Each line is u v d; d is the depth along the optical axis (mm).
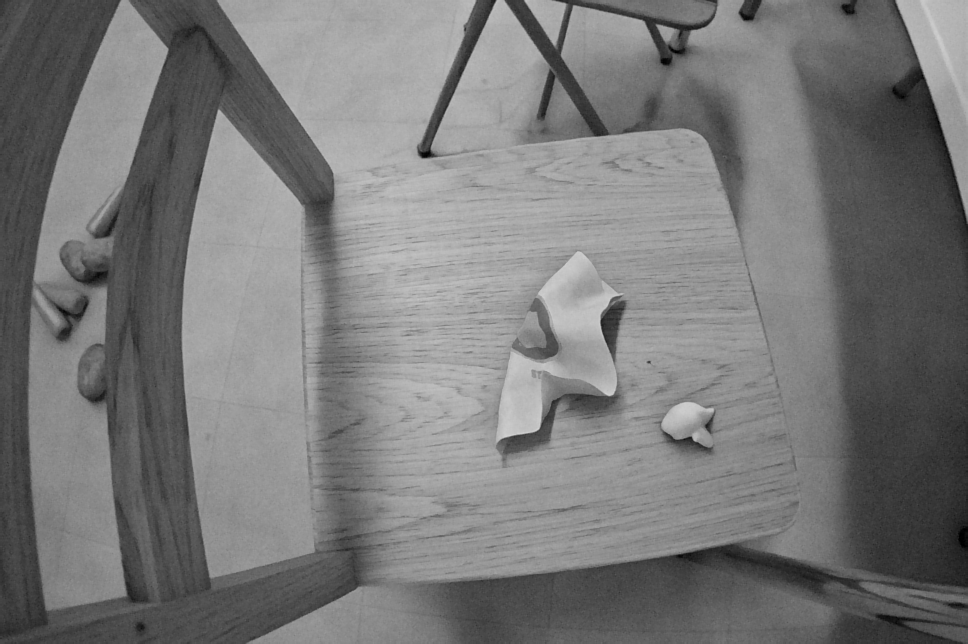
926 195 1076
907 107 1158
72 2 207
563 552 443
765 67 1182
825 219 1051
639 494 458
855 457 895
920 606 295
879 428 911
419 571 439
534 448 472
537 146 570
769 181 1079
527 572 439
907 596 313
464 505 457
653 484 461
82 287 1009
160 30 309
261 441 914
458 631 815
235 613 257
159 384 262
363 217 544
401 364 497
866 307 989
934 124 1145
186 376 951
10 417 163
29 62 186
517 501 458
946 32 272
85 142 1131
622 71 1169
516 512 455
